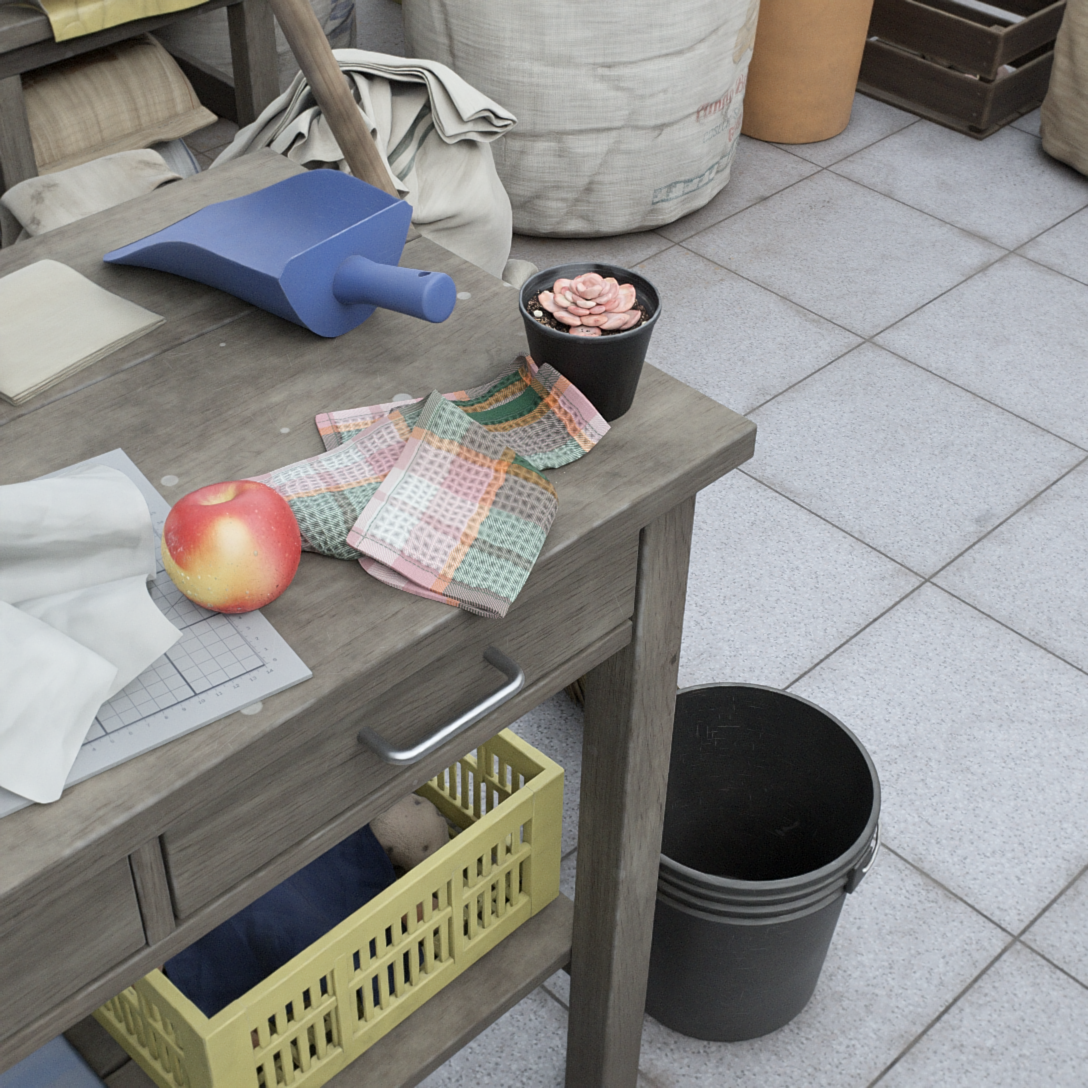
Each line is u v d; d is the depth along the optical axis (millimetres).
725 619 2124
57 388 1098
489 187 2441
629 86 2618
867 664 2067
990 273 2787
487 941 1420
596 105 2631
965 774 1931
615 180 2732
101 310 1157
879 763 1942
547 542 989
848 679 2046
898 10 3149
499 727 1096
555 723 1979
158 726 864
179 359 1127
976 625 2126
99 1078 1318
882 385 2530
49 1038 914
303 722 889
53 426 1066
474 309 1182
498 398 1077
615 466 1047
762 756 1698
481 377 1118
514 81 2610
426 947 1356
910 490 2335
